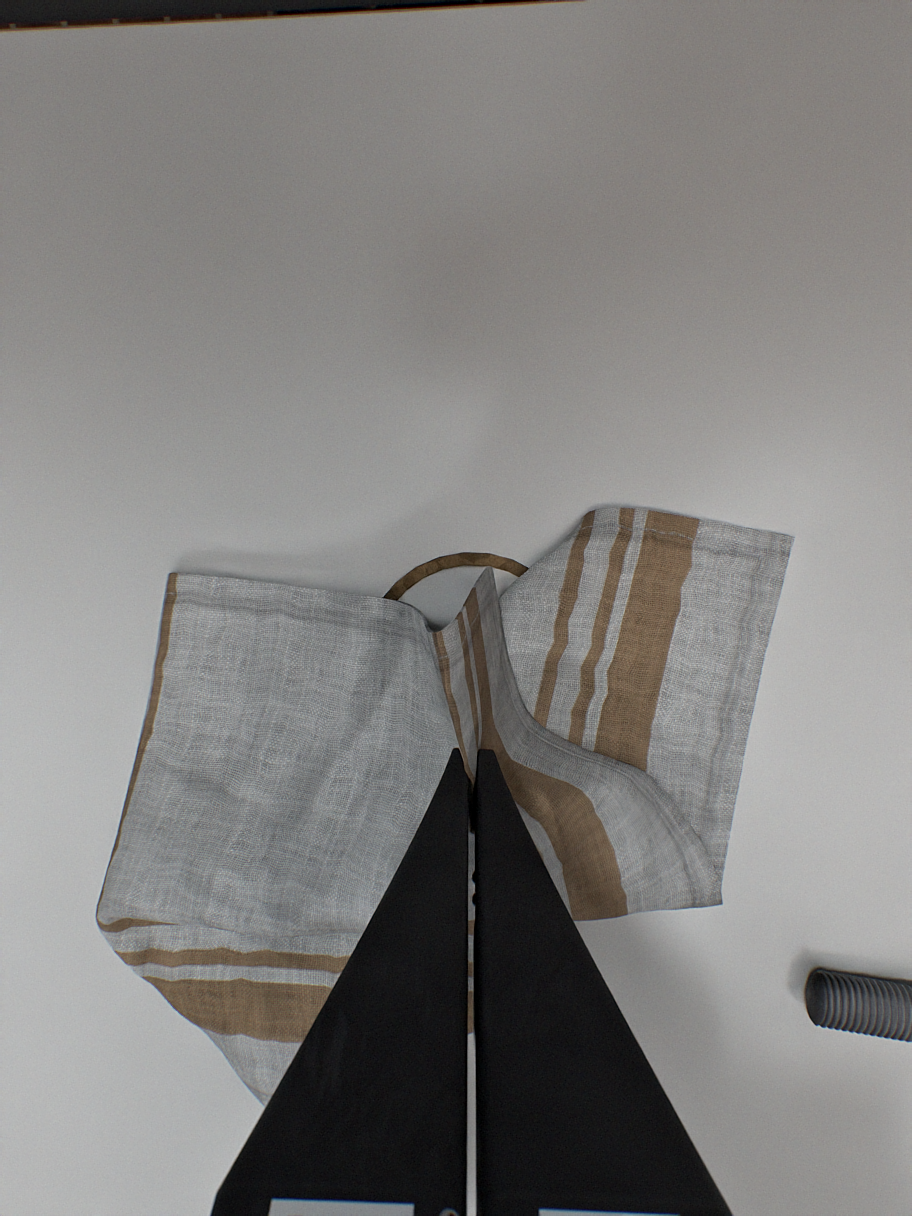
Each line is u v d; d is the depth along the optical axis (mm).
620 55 286
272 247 293
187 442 298
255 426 297
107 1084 312
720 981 303
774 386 291
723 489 293
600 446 293
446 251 291
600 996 164
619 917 303
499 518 296
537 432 294
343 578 299
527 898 187
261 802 282
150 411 298
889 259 287
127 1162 313
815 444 291
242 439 297
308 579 299
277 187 292
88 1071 312
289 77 290
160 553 300
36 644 304
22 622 303
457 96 288
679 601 293
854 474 291
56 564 302
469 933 296
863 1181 305
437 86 289
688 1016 304
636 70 286
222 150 292
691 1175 134
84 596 302
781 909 301
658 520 290
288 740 285
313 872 271
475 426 294
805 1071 304
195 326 296
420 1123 139
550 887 191
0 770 307
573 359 292
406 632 258
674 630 294
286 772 283
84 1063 312
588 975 169
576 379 292
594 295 291
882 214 286
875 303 288
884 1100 303
